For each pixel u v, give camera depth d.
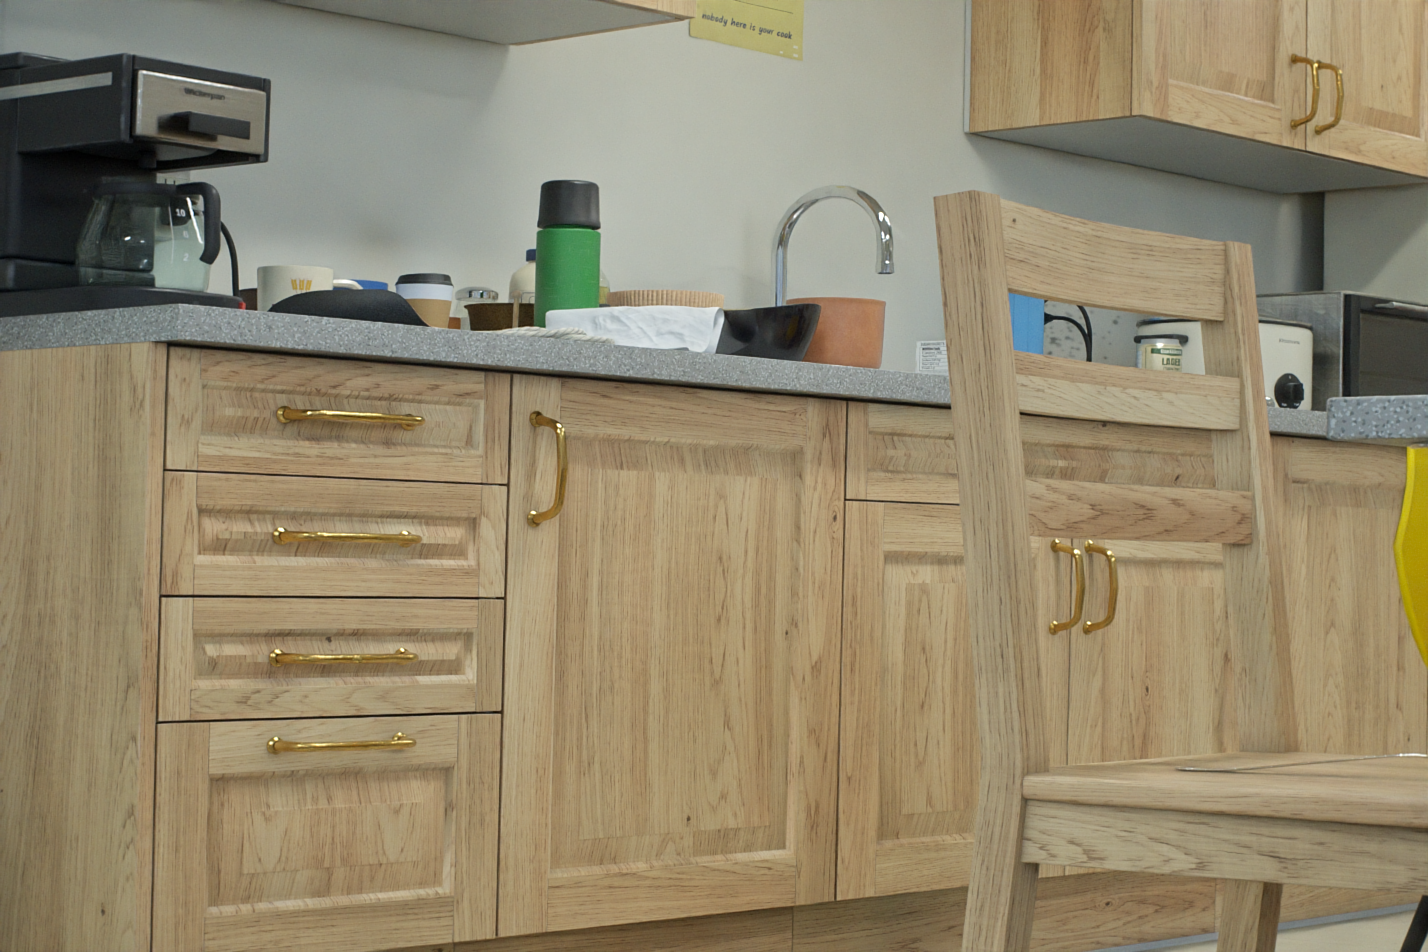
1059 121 4.535
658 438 3.309
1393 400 1.712
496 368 3.123
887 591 3.609
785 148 4.353
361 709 2.991
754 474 3.427
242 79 3.090
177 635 2.824
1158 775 2.076
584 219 3.531
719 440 3.381
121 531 2.821
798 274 4.373
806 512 3.490
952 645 3.692
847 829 3.541
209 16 3.584
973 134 4.681
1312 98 4.722
